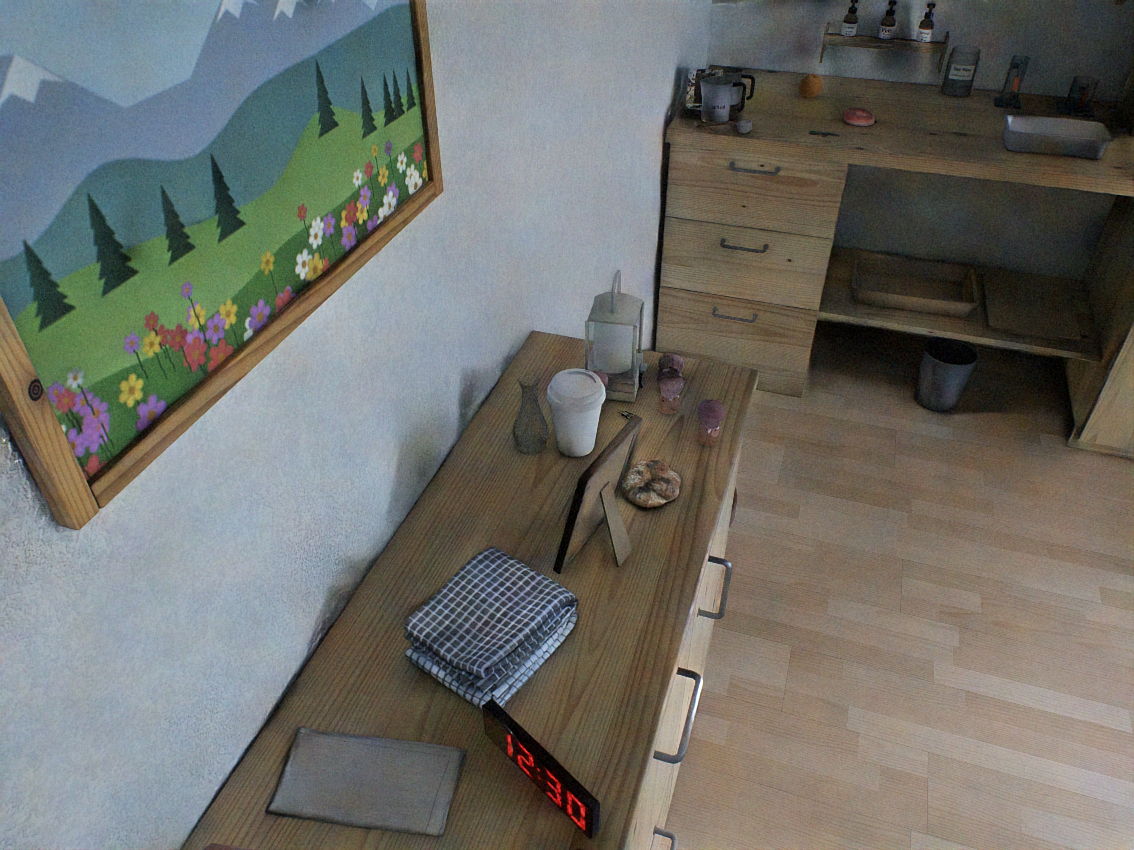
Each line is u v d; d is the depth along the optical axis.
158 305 0.709
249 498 0.909
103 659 0.750
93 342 0.653
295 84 0.823
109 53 0.616
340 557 1.128
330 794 0.951
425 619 1.066
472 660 1.005
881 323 2.736
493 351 1.520
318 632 1.111
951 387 2.819
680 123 2.484
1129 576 2.326
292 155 0.840
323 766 0.977
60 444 0.631
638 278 2.568
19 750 0.681
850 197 3.038
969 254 3.021
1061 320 2.700
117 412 0.690
